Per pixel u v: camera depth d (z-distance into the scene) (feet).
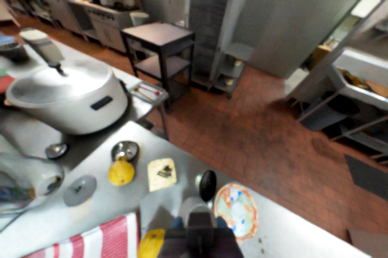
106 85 1.650
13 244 0.773
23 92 1.329
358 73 5.483
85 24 9.593
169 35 3.977
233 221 0.812
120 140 1.221
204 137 5.525
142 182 1.114
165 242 0.422
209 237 0.396
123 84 2.300
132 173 1.037
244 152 5.309
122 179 0.969
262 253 0.915
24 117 1.954
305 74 11.889
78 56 3.332
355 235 3.667
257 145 5.640
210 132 5.749
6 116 1.921
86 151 1.750
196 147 5.150
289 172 4.993
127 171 0.991
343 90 4.551
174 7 7.228
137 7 7.878
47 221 0.867
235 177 4.572
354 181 5.109
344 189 4.837
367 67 5.206
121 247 0.815
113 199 1.005
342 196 4.644
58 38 9.828
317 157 5.669
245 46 6.458
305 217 4.028
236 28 6.385
